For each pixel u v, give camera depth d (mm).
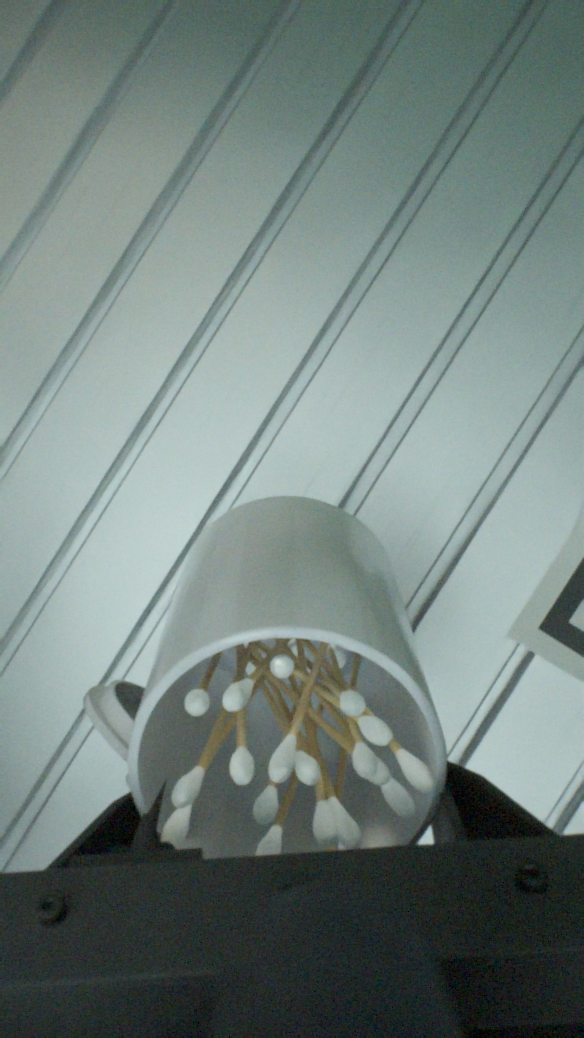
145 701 189
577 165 482
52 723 494
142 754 199
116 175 507
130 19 511
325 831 183
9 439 506
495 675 472
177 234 502
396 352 486
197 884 144
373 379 487
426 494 480
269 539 233
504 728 470
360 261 491
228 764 244
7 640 504
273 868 146
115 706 248
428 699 188
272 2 504
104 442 499
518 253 484
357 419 486
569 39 486
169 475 495
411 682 186
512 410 478
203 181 502
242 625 186
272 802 187
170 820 191
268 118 500
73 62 513
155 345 500
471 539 477
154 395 498
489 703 483
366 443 485
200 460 494
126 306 502
